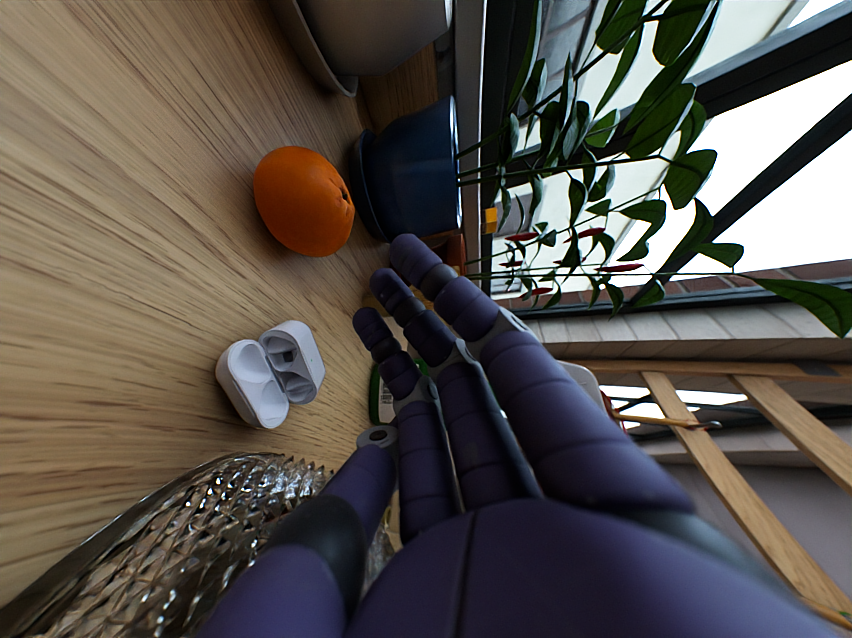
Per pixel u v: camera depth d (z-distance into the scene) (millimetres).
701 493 1875
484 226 401
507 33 299
